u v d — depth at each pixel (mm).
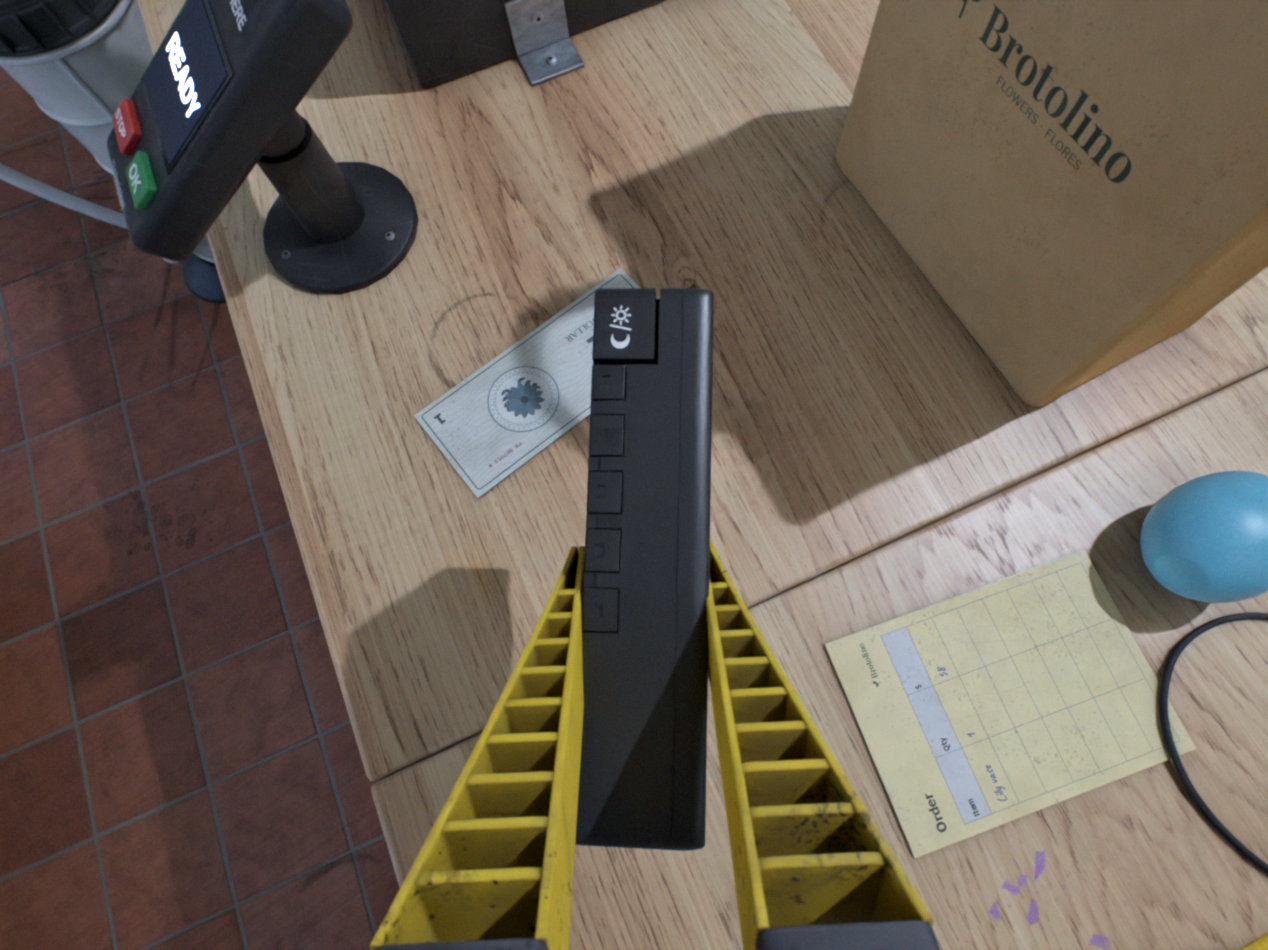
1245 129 229
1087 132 280
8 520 1393
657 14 495
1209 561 313
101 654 1302
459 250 441
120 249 1583
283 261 435
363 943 1138
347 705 359
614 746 165
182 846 1195
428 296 432
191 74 327
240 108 316
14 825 1216
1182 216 261
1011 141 316
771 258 430
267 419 410
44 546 1374
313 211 407
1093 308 318
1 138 1700
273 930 1149
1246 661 347
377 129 474
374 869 1171
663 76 478
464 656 364
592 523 173
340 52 497
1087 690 344
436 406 406
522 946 100
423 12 435
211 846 1193
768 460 390
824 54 478
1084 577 361
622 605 169
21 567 1361
